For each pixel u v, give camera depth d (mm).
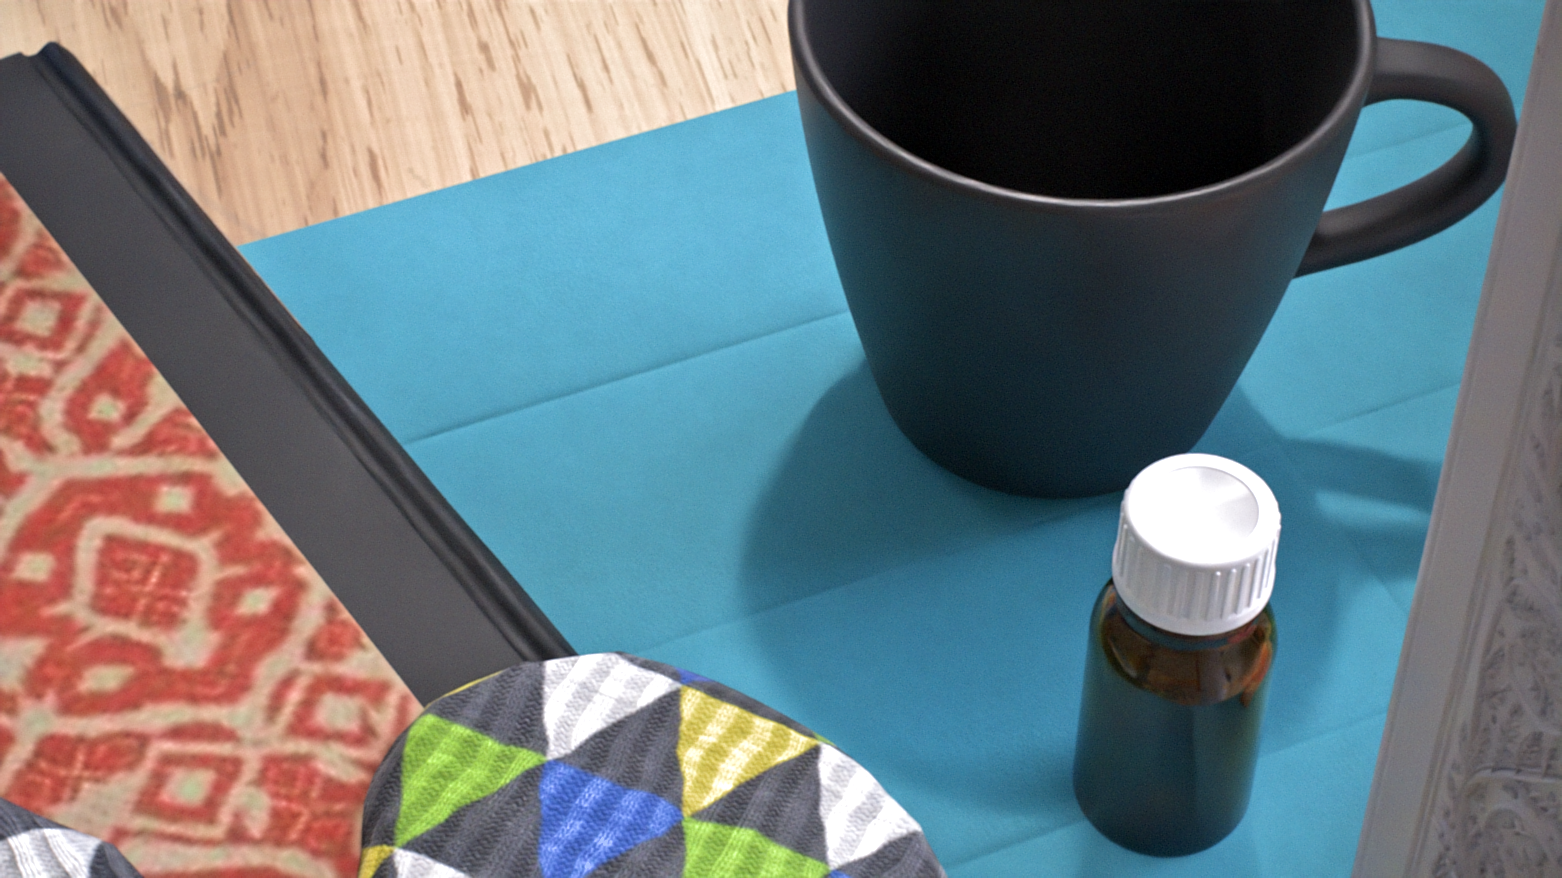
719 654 489
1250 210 452
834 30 491
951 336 474
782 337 534
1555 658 329
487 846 420
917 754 477
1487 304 322
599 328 535
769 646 490
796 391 526
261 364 486
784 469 514
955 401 488
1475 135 486
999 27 516
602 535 505
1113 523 507
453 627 452
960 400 487
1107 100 523
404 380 526
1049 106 525
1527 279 313
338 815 430
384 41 583
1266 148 505
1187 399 488
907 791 472
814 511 508
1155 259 453
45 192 511
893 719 481
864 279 481
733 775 430
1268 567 430
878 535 505
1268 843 467
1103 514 509
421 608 454
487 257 546
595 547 503
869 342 498
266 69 578
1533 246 310
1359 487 513
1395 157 565
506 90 575
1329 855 465
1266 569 428
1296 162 452
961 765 476
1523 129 306
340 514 466
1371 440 520
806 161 563
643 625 493
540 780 427
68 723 440
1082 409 482
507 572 463
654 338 533
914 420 503
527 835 421
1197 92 515
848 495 511
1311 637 492
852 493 511
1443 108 574
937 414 495
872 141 453
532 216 552
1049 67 521
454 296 539
